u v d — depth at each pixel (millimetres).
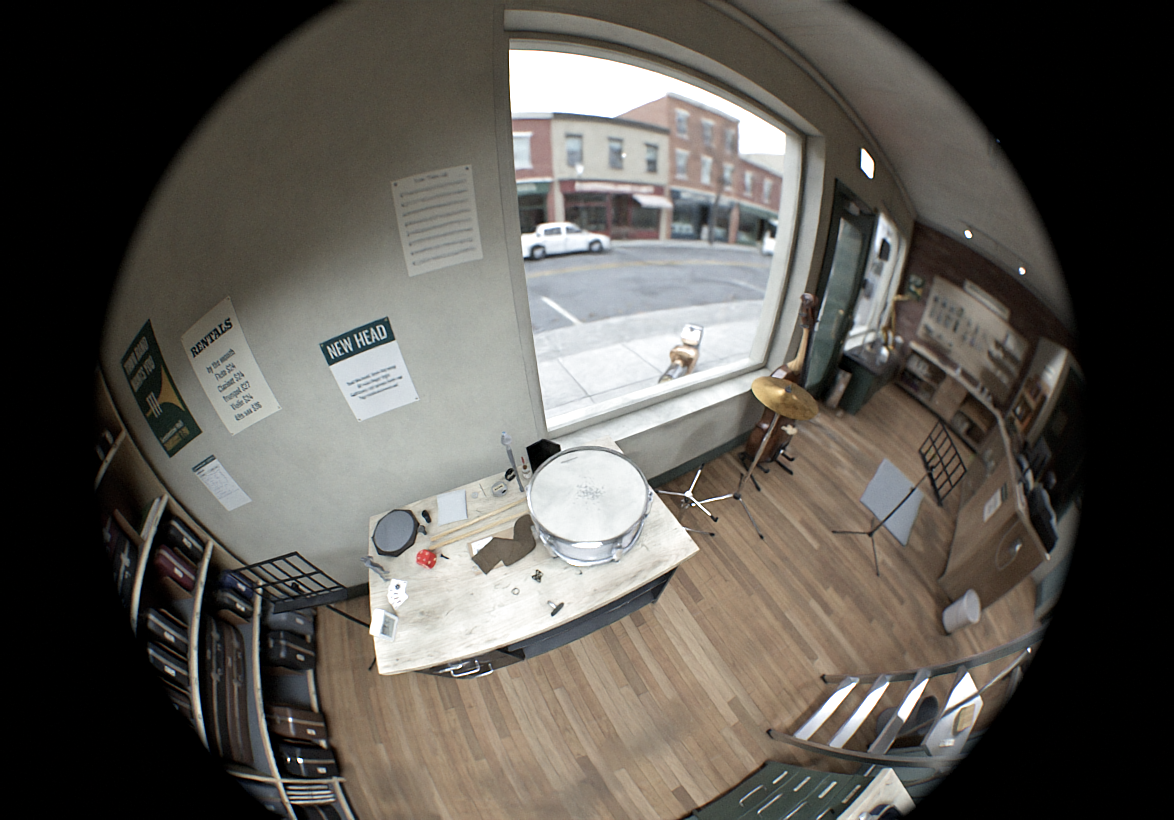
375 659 981
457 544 885
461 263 683
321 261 473
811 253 1272
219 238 212
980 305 1237
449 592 754
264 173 208
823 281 1452
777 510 1728
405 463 973
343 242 480
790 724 713
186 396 319
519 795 569
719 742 743
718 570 1466
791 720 729
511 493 1053
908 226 1742
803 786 268
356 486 912
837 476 1886
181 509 353
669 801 528
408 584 757
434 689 958
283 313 477
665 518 954
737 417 1926
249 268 338
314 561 983
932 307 2076
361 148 345
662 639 1204
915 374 2747
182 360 267
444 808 422
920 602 914
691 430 1726
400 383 797
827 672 865
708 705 907
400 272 614
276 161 212
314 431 713
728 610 1278
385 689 890
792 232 1284
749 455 1948
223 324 350
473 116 424
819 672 883
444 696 938
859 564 1300
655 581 1084
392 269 598
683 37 333
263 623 688
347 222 454
